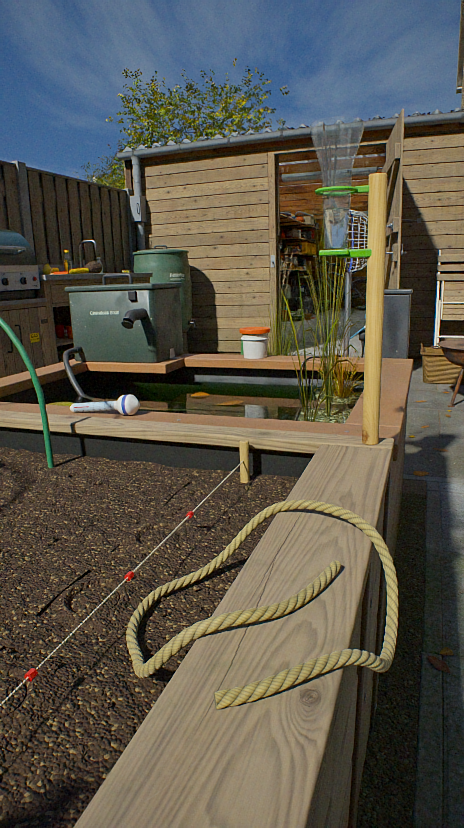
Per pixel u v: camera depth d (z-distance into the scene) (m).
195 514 0.804
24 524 0.788
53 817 0.343
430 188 4.774
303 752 0.307
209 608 0.575
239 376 2.057
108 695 0.453
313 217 12.848
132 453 1.044
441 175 4.714
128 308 1.935
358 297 12.484
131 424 1.035
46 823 0.338
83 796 0.361
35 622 0.554
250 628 0.423
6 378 1.763
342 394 1.757
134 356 1.978
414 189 4.823
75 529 0.770
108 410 1.232
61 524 0.783
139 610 0.559
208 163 5.420
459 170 4.652
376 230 0.775
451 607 1.359
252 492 0.890
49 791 0.364
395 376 1.575
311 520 0.607
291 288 11.734
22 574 0.648
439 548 1.656
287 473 0.940
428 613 1.338
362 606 0.581
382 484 0.703
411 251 4.974
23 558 0.693
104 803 0.277
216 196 5.483
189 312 5.487
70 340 4.065
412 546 1.678
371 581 0.596
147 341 1.943
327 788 0.407
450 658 1.173
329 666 0.363
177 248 5.782
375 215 0.770
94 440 1.069
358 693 0.612
